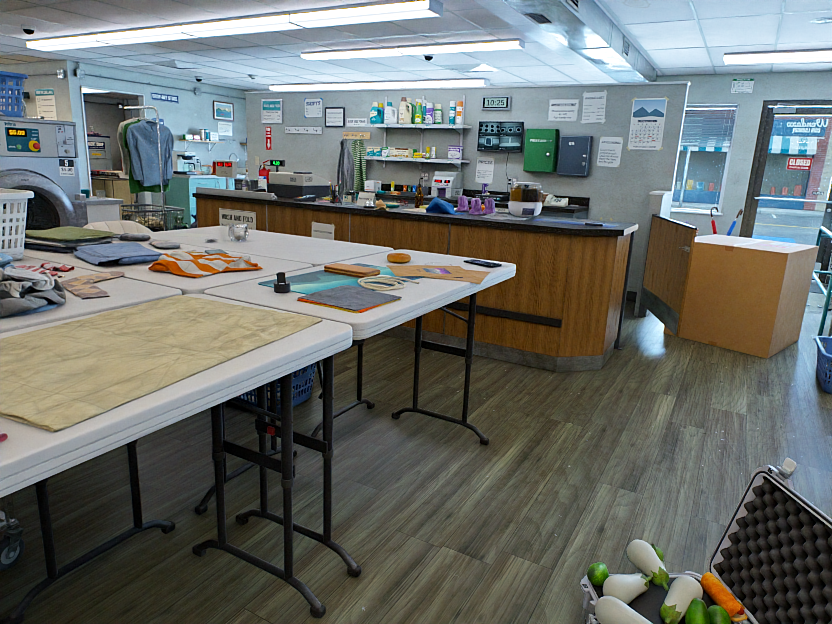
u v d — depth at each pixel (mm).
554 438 2782
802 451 2763
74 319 1433
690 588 1530
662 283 4508
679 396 3375
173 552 1875
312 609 1634
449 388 3340
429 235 3947
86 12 4803
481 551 1947
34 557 1824
